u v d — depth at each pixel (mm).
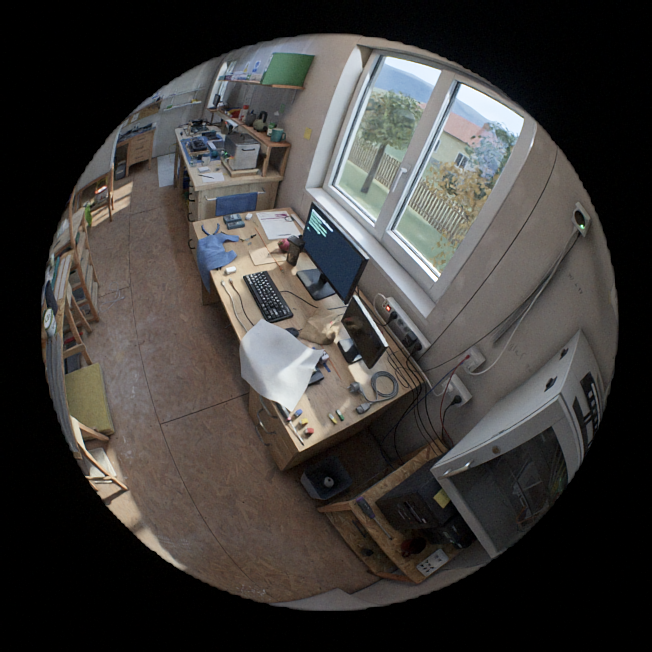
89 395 1256
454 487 681
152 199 2802
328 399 1084
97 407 1242
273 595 893
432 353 1230
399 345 1350
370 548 1191
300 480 1503
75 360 1410
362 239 1464
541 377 663
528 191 653
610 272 415
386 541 879
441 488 769
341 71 1051
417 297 1288
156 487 1192
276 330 1183
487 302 934
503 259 830
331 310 1371
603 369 508
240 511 1288
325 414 1041
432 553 846
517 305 829
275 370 1068
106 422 1218
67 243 1023
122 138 2516
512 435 492
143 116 2592
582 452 307
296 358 1158
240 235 1548
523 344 838
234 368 1856
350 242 1151
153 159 3570
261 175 1778
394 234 1395
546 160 522
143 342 1744
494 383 980
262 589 919
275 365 1083
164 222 2580
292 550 1202
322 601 842
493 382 983
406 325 1265
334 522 1271
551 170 526
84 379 1297
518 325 809
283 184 1888
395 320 1316
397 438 1605
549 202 598
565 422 365
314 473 1559
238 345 1972
